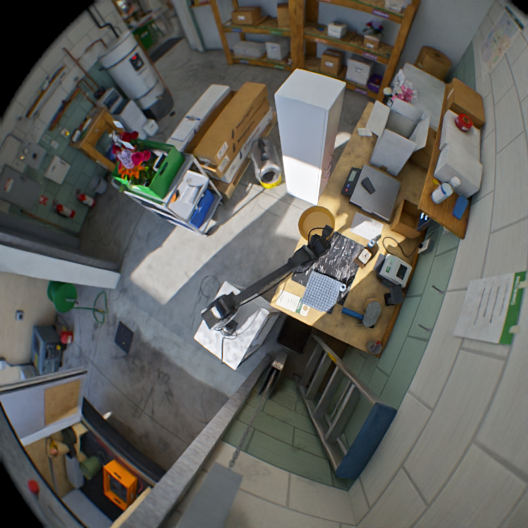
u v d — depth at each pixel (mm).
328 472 928
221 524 276
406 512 449
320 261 1395
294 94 1025
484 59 828
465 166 761
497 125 705
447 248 1006
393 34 1584
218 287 2251
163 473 1690
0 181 682
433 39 1380
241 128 1847
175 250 2284
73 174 1812
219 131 1722
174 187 1432
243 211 2311
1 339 1121
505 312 488
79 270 1595
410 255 1359
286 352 2201
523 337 392
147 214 2323
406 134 1320
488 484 281
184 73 2535
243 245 2283
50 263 1198
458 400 542
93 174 2162
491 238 660
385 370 1160
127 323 2224
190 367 2189
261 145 1909
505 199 608
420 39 1474
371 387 1224
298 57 2130
